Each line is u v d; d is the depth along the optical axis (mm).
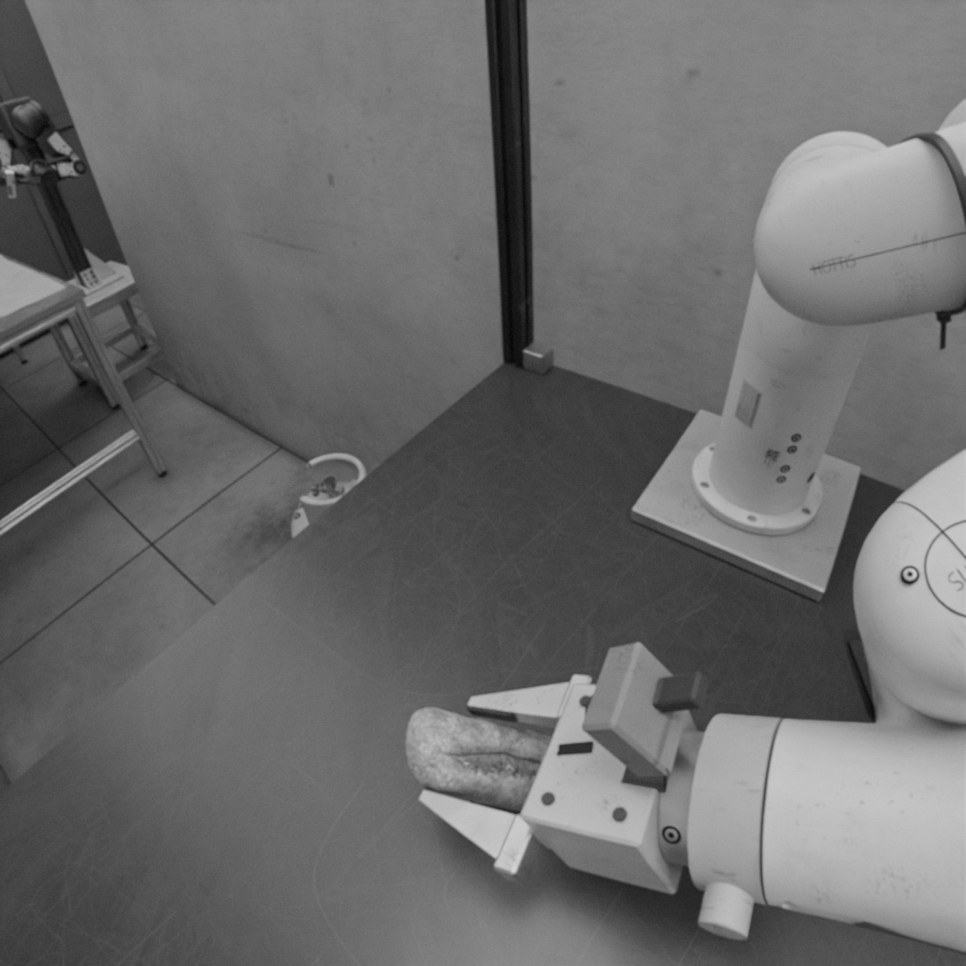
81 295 1530
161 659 454
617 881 318
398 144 979
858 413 753
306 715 415
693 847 198
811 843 173
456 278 1090
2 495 2000
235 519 1824
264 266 1475
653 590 478
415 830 350
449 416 675
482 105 836
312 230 1267
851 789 174
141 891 320
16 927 303
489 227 972
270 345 1701
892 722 197
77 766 384
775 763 196
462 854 337
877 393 720
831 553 469
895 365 684
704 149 684
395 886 324
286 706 421
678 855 212
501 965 288
